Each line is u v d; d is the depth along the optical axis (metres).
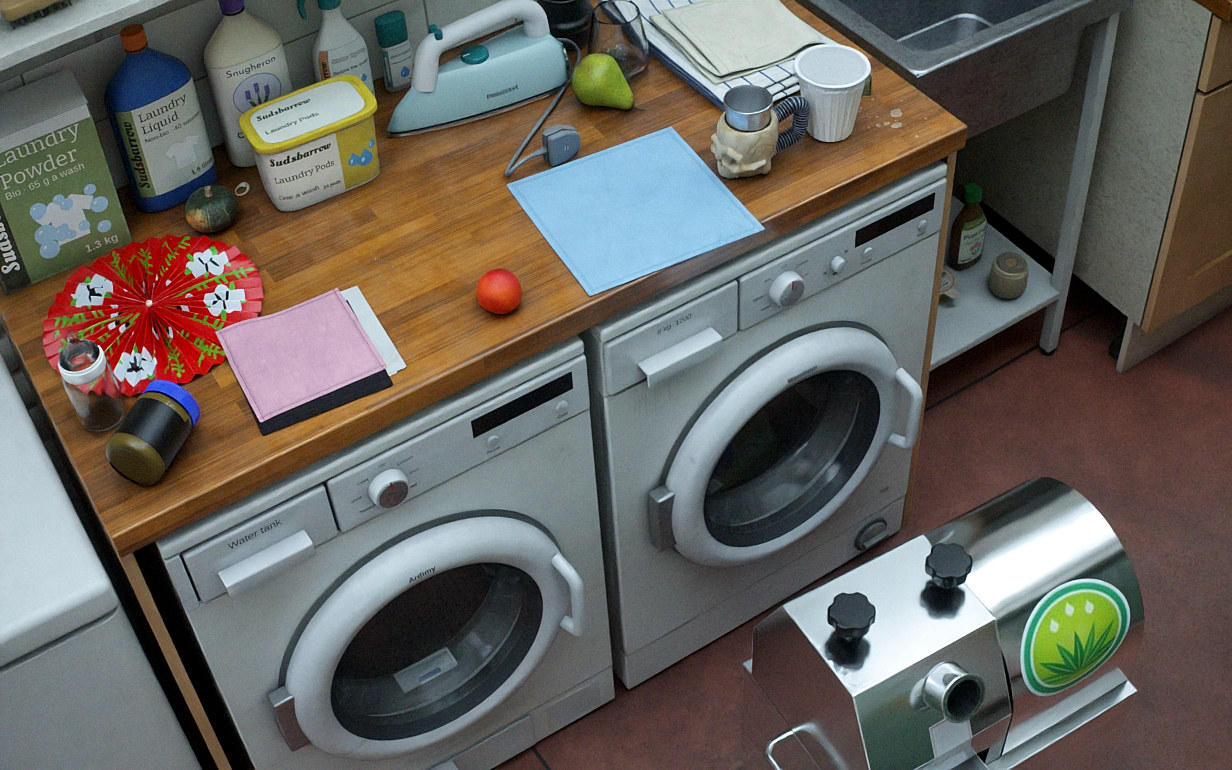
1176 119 2.627
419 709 2.287
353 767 2.296
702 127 2.202
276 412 1.853
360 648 2.459
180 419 1.785
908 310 2.390
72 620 1.769
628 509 2.288
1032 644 2.063
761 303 2.161
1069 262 2.947
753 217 2.059
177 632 2.432
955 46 2.372
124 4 1.758
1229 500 2.844
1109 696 2.221
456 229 2.074
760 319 2.182
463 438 1.980
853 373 2.352
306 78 2.251
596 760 2.543
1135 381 3.067
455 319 1.955
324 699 2.075
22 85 1.989
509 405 1.990
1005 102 2.563
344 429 1.847
